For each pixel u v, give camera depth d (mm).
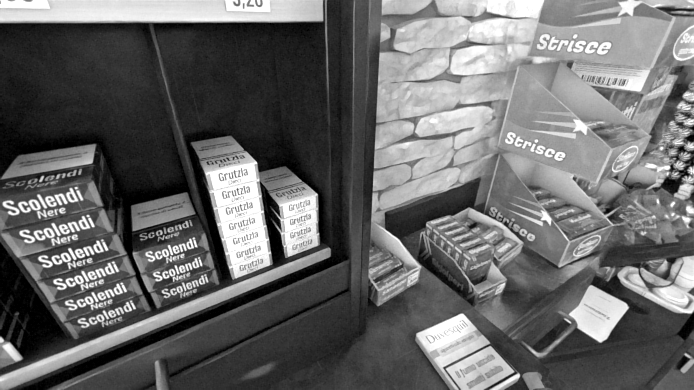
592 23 431
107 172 273
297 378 342
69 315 239
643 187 793
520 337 528
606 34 419
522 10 546
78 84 264
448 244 506
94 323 253
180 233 266
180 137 232
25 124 257
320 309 323
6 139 244
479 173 695
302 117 321
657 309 976
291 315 311
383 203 563
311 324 325
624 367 926
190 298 288
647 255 639
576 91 572
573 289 597
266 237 309
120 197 290
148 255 251
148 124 304
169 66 293
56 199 204
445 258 514
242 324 280
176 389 263
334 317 342
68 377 246
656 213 611
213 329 265
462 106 577
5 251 256
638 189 653
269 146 382
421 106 514
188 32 290
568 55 467
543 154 533
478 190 713
